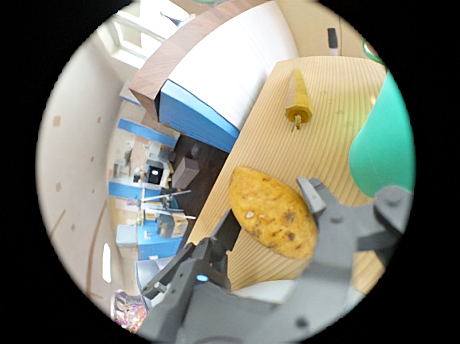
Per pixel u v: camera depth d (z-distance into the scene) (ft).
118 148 6.950
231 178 0.307
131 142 7.811
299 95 0.212
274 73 0.407
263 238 0.166
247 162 0.420
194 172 5.204
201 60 0.285
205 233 0.488
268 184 0.213
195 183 5.290
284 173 0.302
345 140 0.165
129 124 5.918
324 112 0.219
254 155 0.403
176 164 8.525
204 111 0.431
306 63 0.257
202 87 0.361
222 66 0.352
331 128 0.201
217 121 0.501
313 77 0.240
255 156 0.399
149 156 8.621
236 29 0.238
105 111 3.390
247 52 0.366
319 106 0.232
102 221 5.118
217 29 0.206
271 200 0.181
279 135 0.341
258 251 0.277
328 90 0.198
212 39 0.237
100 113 2.912
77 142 1.606
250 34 0.288
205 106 0.422
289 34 0.404
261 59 0.443
